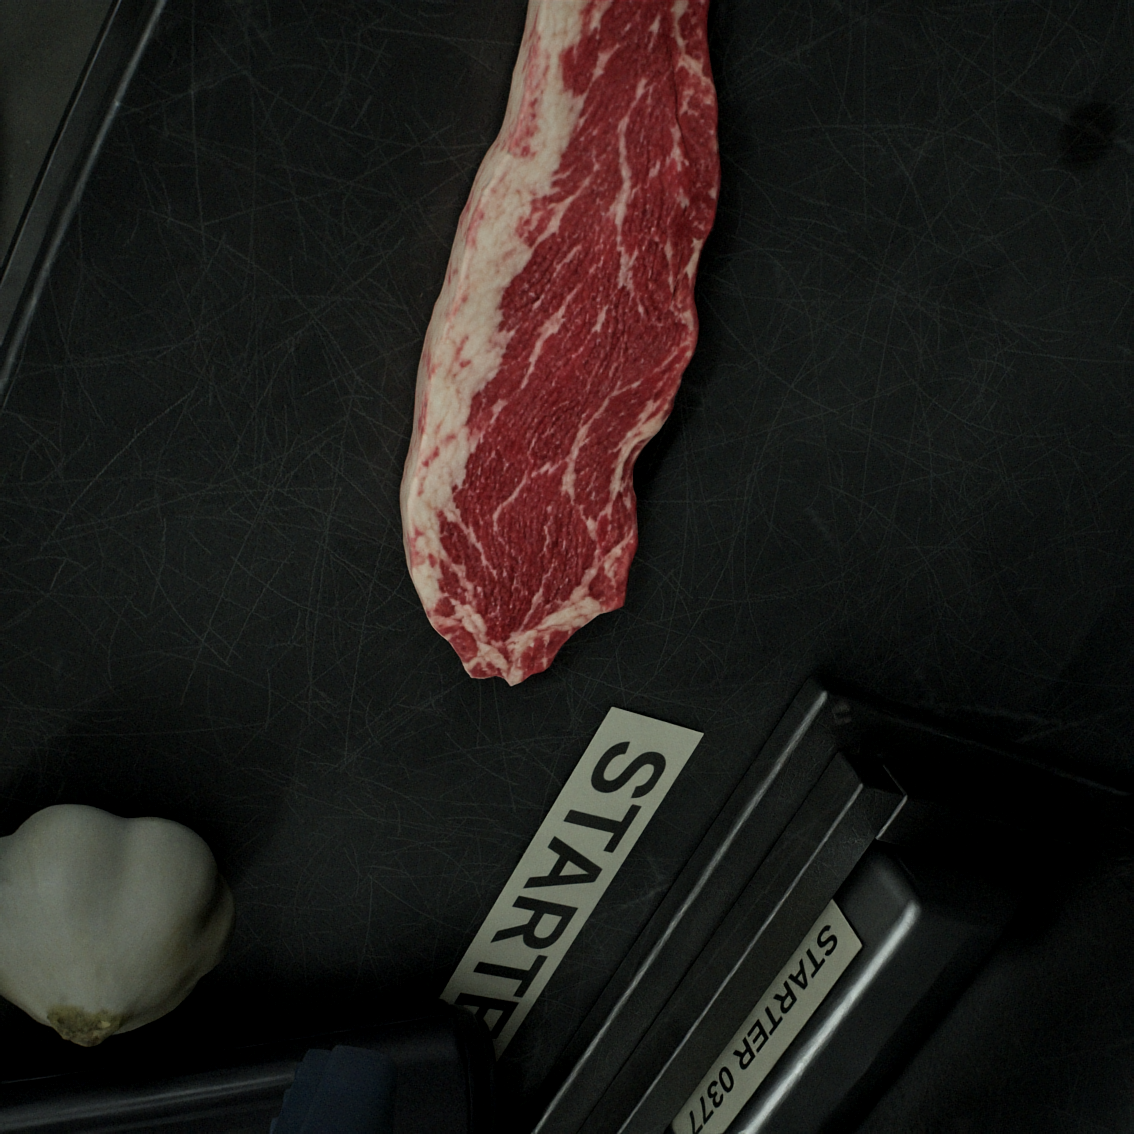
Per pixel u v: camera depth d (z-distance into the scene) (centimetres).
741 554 28.9
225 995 30.5
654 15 21.4
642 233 23.3
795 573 29.6
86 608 24.6
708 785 31.9
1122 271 28.2
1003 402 29.0
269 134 21.4
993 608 32.0
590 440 25.2
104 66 71.8
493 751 29.4
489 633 26.7
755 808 31.7
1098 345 29.0
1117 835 28.7
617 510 26.2
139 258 21.7
